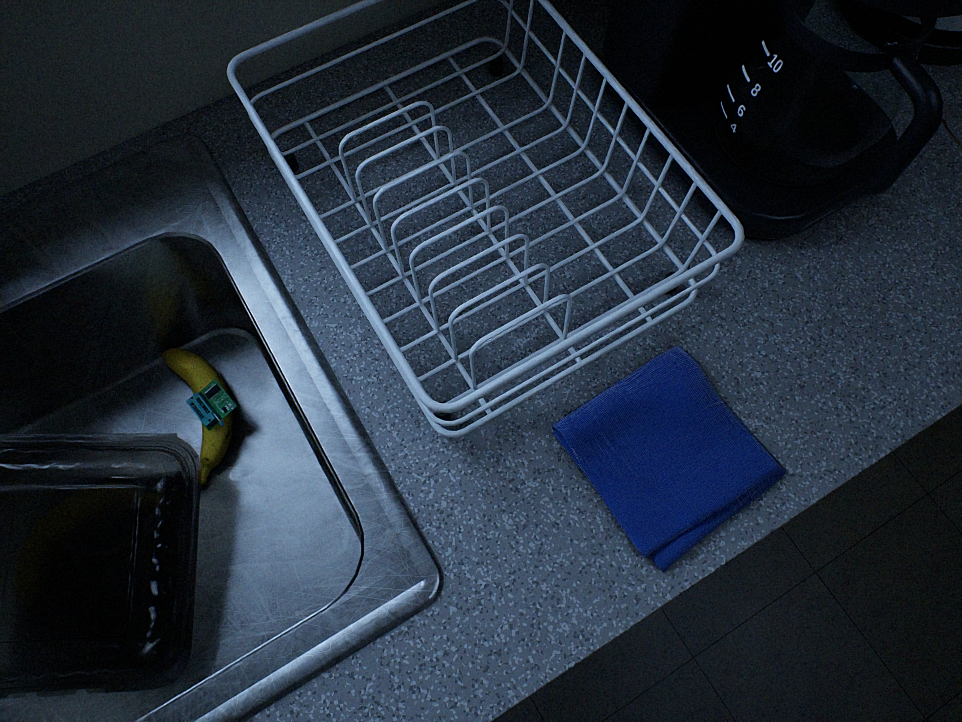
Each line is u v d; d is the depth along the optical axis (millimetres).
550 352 477
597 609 523
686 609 1377
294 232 647
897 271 629
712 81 661
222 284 713
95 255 636
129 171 671
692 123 643
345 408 579
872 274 628
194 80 675
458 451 569
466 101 704
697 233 564
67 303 651
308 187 666
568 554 538
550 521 547
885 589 1390
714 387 588
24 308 629
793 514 549
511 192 663
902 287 623
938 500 1455
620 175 670
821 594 1387
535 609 523
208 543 708
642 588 528
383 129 692
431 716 497
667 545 535
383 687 504
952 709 1309
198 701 499
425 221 651
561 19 591
